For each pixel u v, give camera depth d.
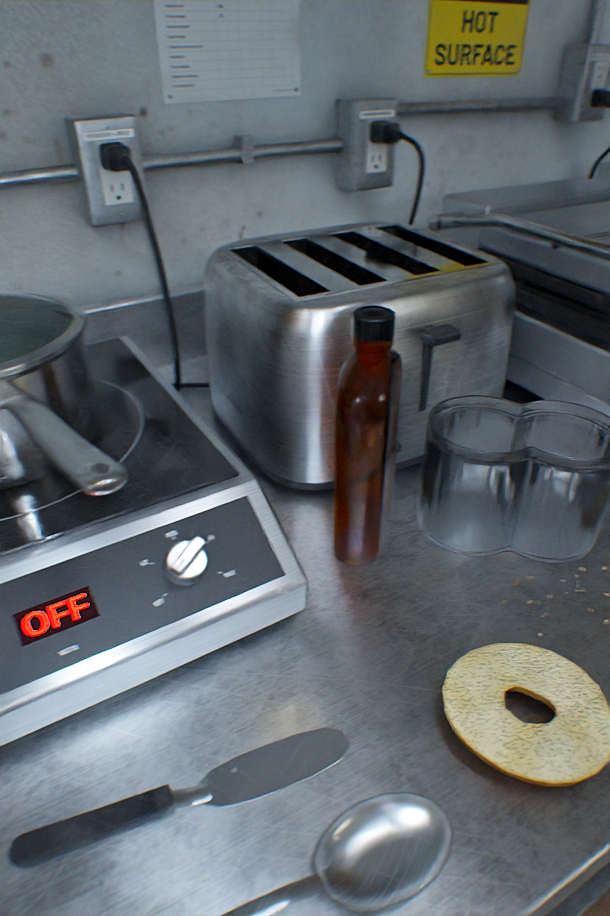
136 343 0.832
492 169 1.030
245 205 0.848
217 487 0.475
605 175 1.062
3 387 0.427
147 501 0.455
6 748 0.399
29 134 0.678
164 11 0.682
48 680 0.381
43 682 0.380
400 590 0.515
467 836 0.352
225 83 0.754
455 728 0.391
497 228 0.761
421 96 0.897
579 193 0.875
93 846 0.349
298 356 0.541
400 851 0.345
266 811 0.366
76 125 0.655
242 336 0.594
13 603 0.395
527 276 0.740
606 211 0.822
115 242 0.785
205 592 0.432
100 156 0.675
